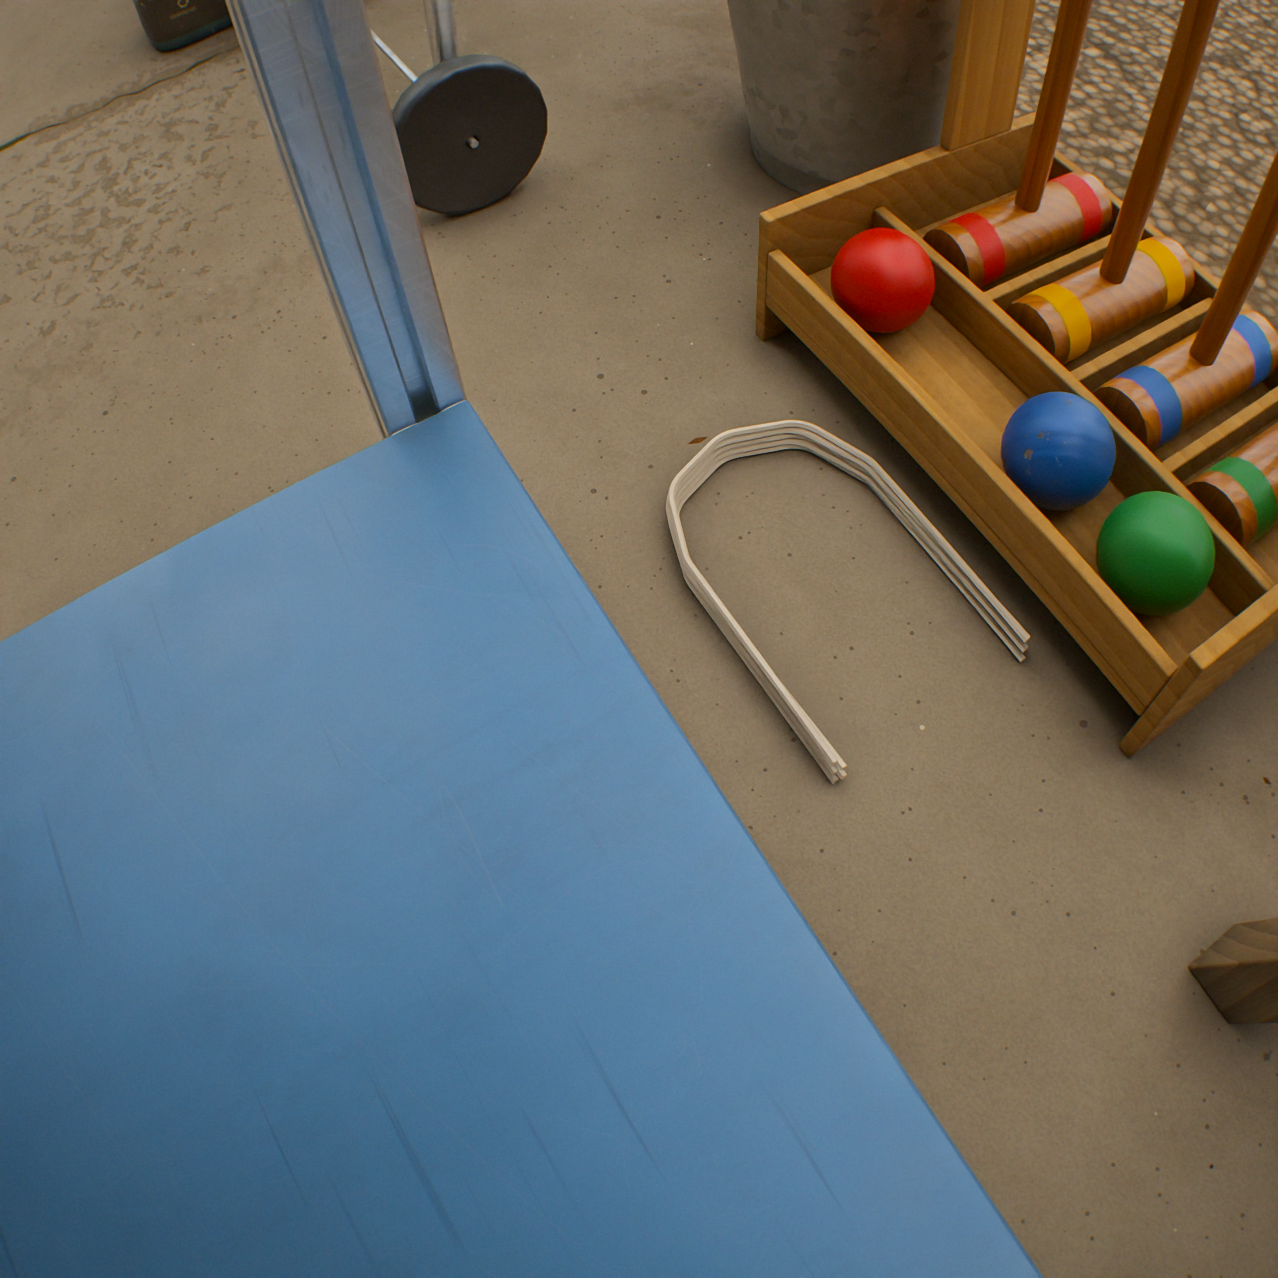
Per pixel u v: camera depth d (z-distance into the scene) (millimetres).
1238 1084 504
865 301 686
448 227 901
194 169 993
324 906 362
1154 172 590
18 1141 316
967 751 624
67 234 960
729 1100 321
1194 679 520
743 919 353
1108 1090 513
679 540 683
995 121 734
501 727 395
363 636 419
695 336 811
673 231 878
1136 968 547
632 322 823
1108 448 594
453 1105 324
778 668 660
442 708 400
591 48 1052
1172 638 595
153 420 807
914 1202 299
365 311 412
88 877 370
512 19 1100
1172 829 587
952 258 718
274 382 817
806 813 610
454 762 389
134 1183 310
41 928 359
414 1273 295
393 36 1103
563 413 778
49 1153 314
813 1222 299
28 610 719
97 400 825
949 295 717
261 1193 309
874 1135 312
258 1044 336
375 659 413
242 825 379
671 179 918
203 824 380
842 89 765
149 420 807
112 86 1122
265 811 382
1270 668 636
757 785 621
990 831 597
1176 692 538
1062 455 590
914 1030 542
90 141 1056
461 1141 318
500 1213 305
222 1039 337
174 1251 297
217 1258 297
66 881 369
